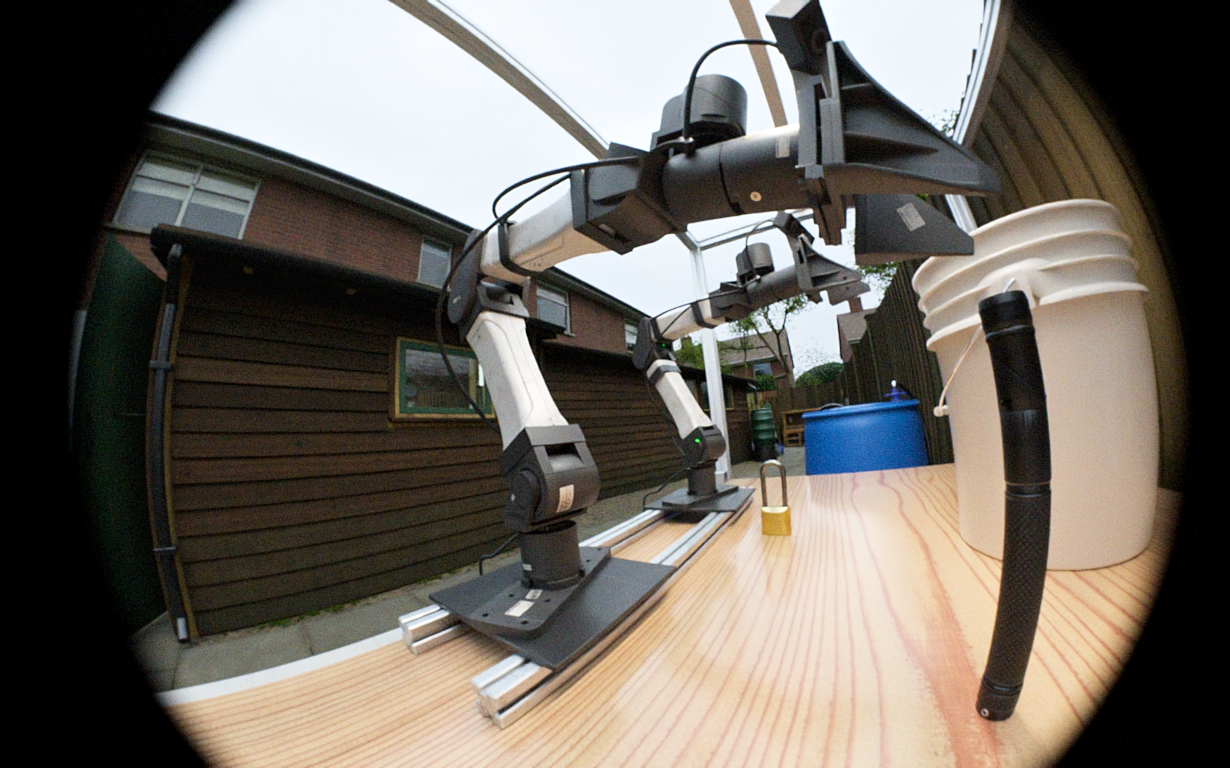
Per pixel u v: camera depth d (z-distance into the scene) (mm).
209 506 896
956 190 100
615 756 138
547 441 305
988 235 226
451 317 392
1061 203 154
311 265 1262
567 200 279
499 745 142
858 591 279
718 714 165
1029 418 102
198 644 633
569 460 315
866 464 1035
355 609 1335
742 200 199
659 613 309
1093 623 94
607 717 171
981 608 182
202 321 935
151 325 832
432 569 1880
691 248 1157
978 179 93
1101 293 143
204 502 879
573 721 168
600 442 4502
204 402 939
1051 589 154
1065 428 178
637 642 261
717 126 202
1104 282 139
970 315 268
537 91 488
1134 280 123
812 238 551
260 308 1200
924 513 440
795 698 165
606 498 4446
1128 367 129
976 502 279
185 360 865
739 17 375
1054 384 187
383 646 233
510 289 433
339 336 1593
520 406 322
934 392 1539
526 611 249
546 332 2929
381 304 1834
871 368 3405
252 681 134
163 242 628
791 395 9867
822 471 1181
